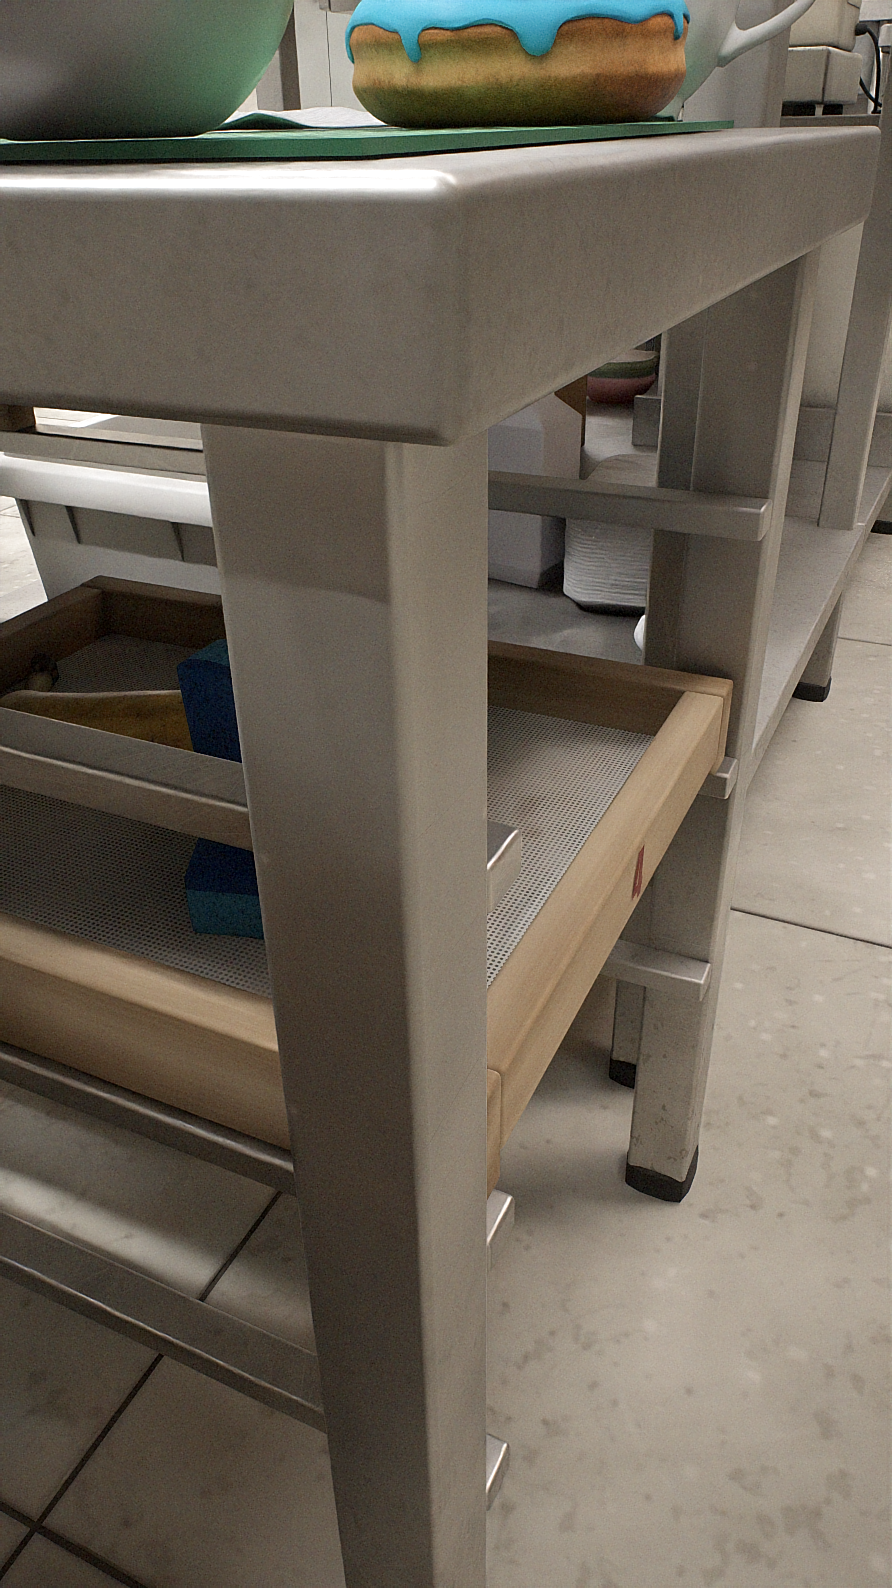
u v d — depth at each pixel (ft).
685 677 1.776
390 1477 1.091
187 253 0.528
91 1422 2.022
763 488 1.627
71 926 1.406
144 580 3.270
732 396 1.586
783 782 3.905
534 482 1.725
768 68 1.628
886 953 3.101
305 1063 0.841
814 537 4.019
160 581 3.242
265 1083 1.116
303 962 0.787
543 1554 1.821
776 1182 2.445
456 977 0.816
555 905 1.272
